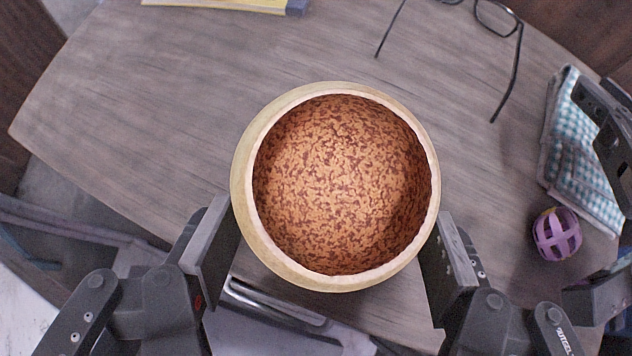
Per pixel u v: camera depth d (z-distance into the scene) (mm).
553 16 303
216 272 90
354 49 273
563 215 199
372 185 135
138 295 70
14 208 392
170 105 244
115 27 267
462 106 266
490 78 280
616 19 239
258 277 211
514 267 226
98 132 232
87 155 225
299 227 131
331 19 283
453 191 241
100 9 275
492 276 223
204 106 246
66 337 50
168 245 1025
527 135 265
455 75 276
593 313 116
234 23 274
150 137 234
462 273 78
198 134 238
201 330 78
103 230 715
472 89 273
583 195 232
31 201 1008
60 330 51
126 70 252
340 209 137
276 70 260
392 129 118
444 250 87
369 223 131
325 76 262
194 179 228
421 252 109
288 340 745
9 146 914
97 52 257
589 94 140
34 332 153
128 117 238
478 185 244
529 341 61
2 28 656
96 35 263
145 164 228
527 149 260
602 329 212
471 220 235
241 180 84
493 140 258
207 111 244
